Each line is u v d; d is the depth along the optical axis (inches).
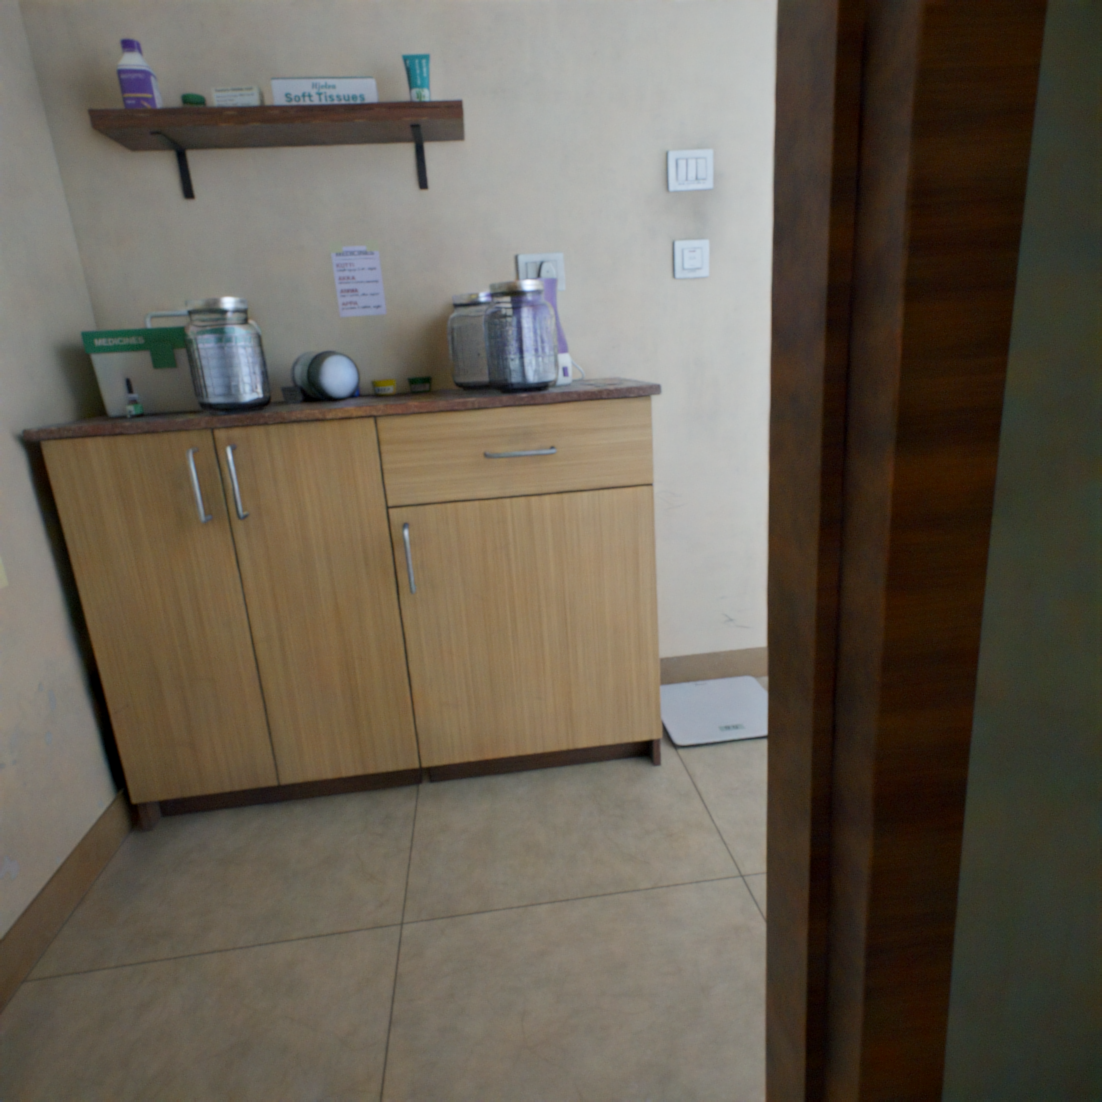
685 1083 37.73
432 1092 38.17
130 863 57.55
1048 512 13.11
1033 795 14.69
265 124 56.41
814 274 13.52
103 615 55.48
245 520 54.85
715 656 79.52
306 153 62.96
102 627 55.71
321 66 61.47
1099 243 11.96
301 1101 38.24
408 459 55.06
